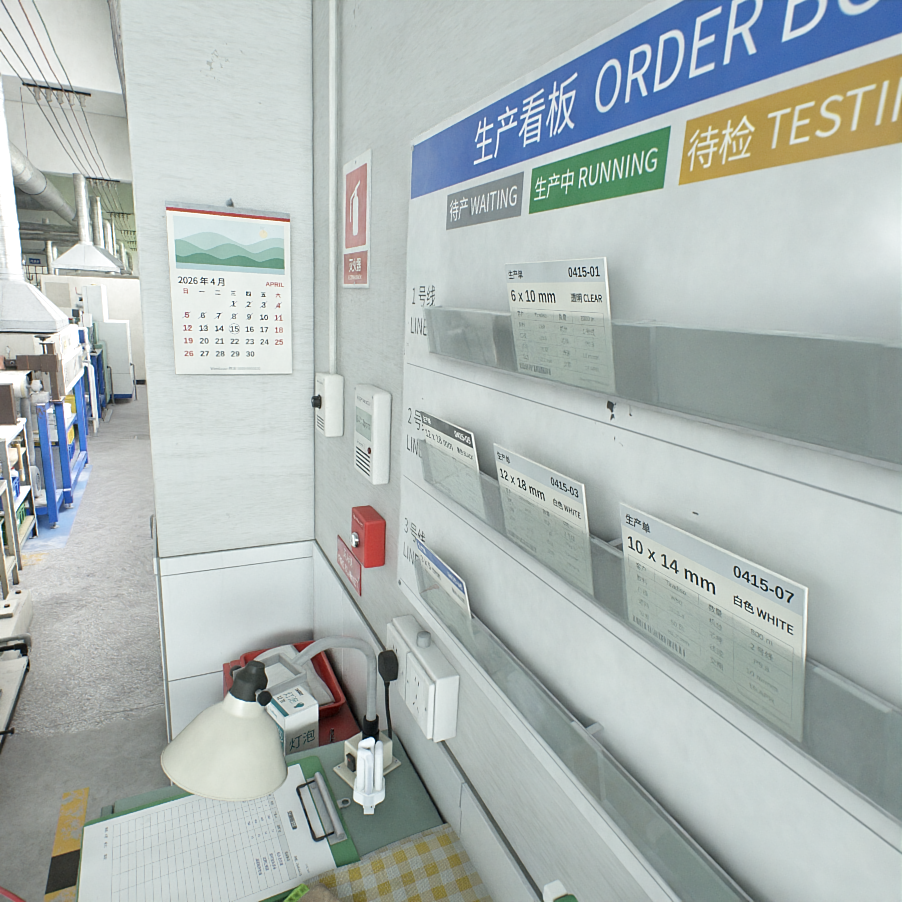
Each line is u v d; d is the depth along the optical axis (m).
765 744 0.389
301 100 1.374
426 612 0.903
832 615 0.344
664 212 0.439
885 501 0.315
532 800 0.688
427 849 0.839
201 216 1.327
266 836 0.846
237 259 1.377
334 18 1.150
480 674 0.752
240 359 1.431
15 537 3.284
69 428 4.679
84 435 5.164
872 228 0.313
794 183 0.350
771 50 0.357
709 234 0.405
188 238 1.327
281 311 1.444
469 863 0.822
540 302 0.544
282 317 1.448
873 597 0.324
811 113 0.338
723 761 0.420
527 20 0.607
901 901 0.320
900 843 0.319
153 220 1.309
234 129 1.332
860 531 0.328
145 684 2.431
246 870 0.795
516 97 0.604
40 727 2.169
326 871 0.795
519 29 0.621
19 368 3.782
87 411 6.469
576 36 0.541
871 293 0.316
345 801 0.917
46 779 1.944
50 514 3.891
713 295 0.405
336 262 1.259
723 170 0.392
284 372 1.480
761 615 0.356
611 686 0.525
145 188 1.289
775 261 0.363
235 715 0.765
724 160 0.391
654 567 0.436
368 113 1.053
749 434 0.386
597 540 0.503
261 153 1.365
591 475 0.533
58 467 4.187
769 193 0.364
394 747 1.032
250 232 1.375
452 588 0.748
